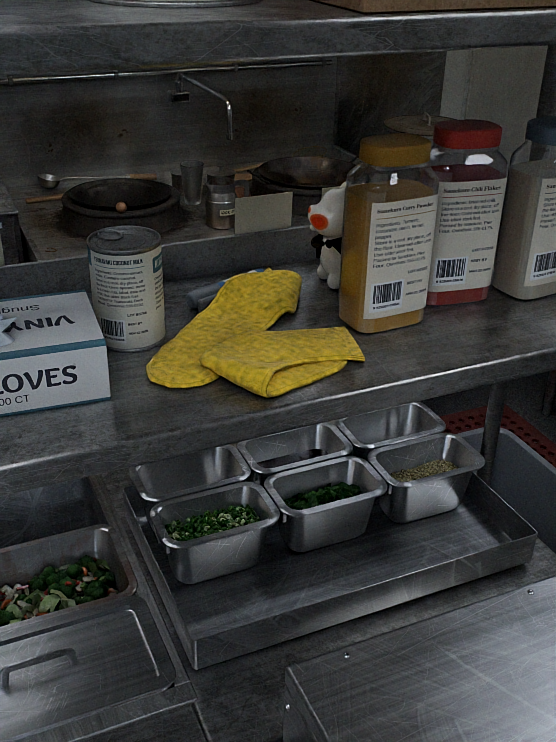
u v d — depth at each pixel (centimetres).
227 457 136.0
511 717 69.1
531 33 71.9
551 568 129.8
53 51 57.3
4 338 76.2
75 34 57.4
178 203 302.4
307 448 143.4
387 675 72.6
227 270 108.3
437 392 87.1
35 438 74.5
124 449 74.6
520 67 374.0
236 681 110.0
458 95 409.9
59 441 74.1
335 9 68.3
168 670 110.2
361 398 83.2
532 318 97.7
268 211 107.4
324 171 344.2
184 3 66.9
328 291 103.3
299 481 131.2
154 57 60.2
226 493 126.5
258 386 80.4
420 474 136.7
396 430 149.8
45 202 319.8
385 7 65.9
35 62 57.2
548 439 322.7
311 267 109.8
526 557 128.1
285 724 76.1
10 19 59.4
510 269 101.6
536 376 365.7
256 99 360.0
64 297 85.5
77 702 106.4
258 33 62.4
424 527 135.5
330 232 99.7
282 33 63.2
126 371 85.2
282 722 104.7
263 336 90.1
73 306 83.7
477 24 69.4
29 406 77.7
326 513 125.2
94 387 79.1
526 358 90.2
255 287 99.4
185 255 104.9
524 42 72.0
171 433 76.0
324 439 143.0
